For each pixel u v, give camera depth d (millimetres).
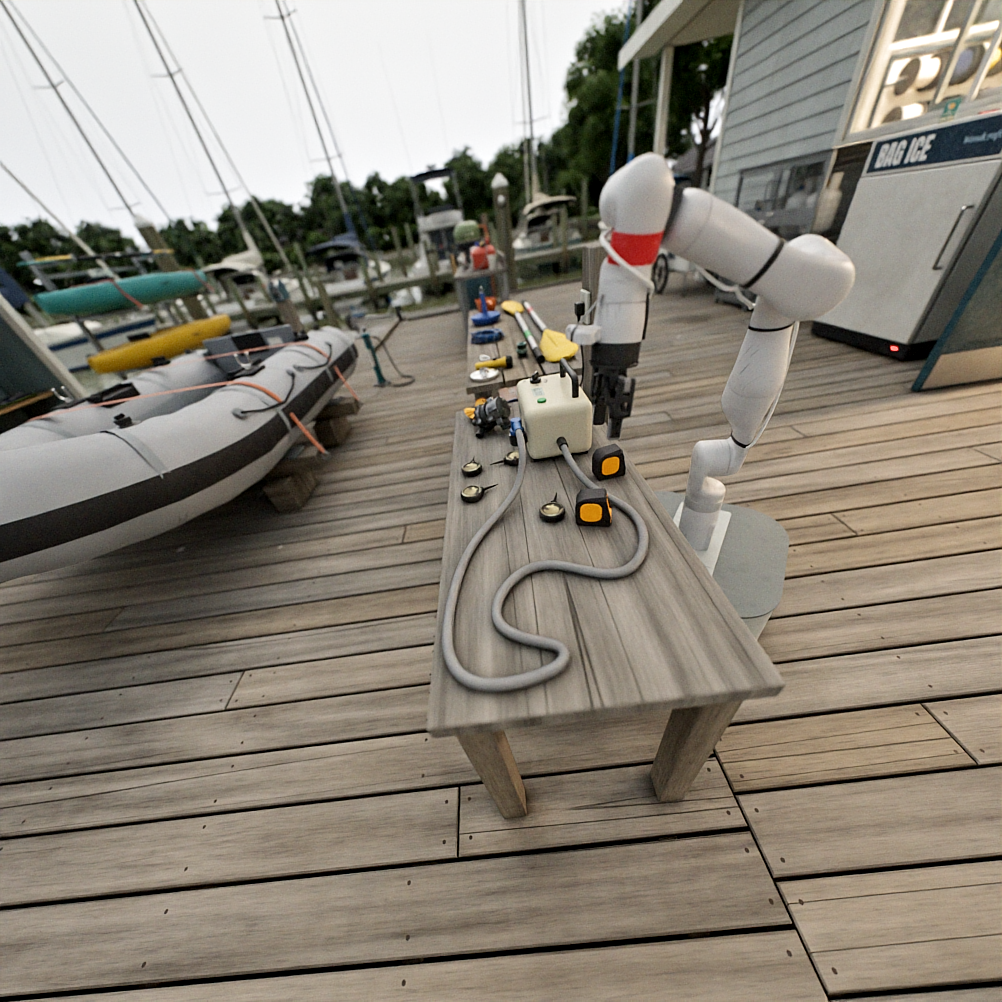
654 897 749
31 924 867
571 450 942
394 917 783
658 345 3498
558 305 5812
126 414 2158
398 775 992
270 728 1150
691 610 561
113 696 1333
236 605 1606
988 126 1847
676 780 762
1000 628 1049
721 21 5088
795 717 975
